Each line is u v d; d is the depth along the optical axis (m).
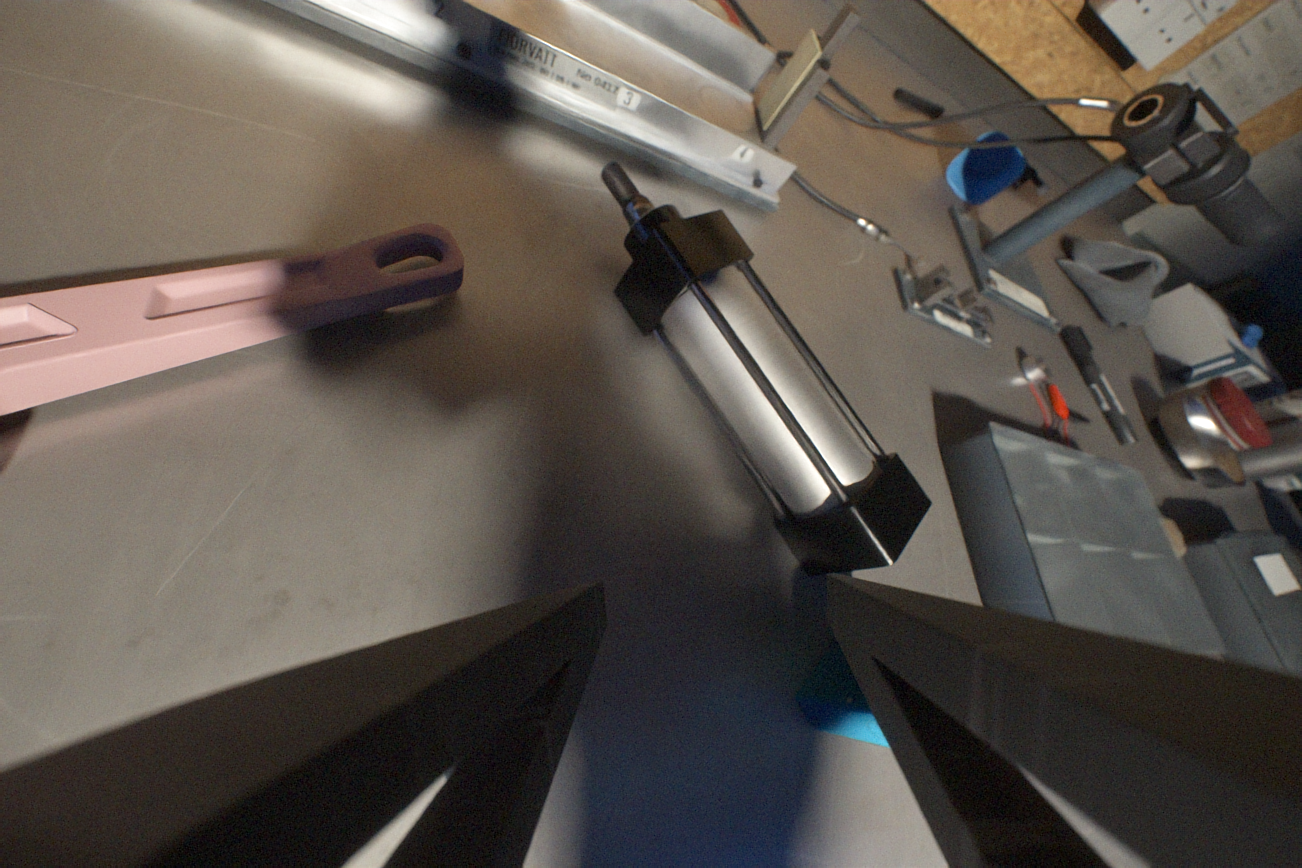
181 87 0.170
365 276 0.157
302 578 0.132
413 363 0.170
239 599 0.124
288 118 0.185
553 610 0.070
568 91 0.247
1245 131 0.766
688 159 0.280
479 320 0.189
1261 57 0.658
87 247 0.138
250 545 0.129
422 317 0.178
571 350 0.205
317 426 0.148
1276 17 0.613
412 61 0.220
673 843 0.149
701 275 0.193
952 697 0.051
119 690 0.109
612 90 0.248
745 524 0.212
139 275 0.142
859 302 0.338
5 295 0.126
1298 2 0.598
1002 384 0.397
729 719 0.173
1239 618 0.382
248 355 0.147
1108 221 0.910
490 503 0.164
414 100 0.218
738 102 0.326
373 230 0.183
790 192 0.354
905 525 0.190
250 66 0.186
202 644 0.118
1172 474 0.510
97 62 0.160
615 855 0.141
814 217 0.356
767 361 0.197
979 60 0.662
